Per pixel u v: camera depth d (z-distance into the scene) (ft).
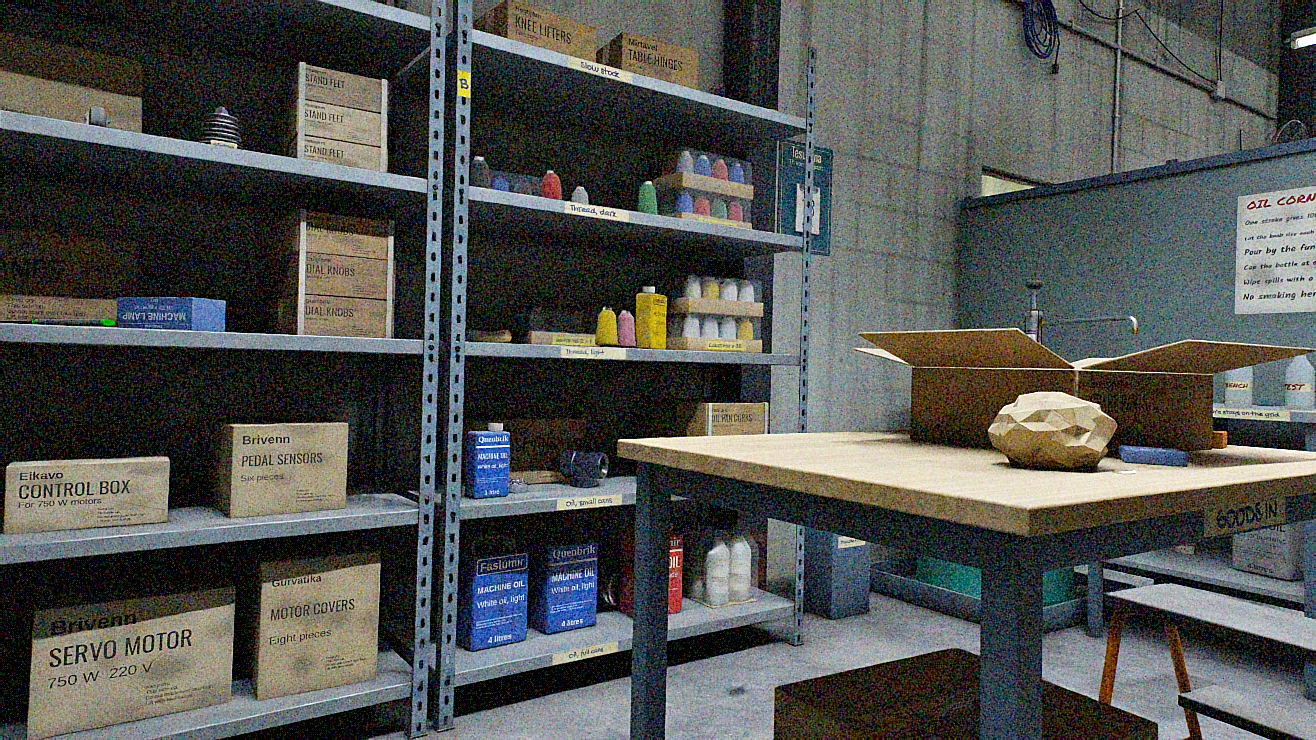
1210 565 9.057
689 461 3.278
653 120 8.614
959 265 13.048
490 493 7.047
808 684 3.698
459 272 6.604
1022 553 2.212
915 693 3.637
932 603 10.223
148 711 5.759
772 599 8.939
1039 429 2.902
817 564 9.870
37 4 6.298
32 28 6.443
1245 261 9.872
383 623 7.837
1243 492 2.822
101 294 6.038
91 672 5.585
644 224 7.634
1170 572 8.804
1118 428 3.612
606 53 8.248
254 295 7.296
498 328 8.600
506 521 8.670
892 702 3.530
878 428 11.997
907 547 2.516
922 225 12.523
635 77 7.564
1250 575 8.665
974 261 12.756
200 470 7.075
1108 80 15.507
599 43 9.271
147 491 5.722
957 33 12.946
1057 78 14.549
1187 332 10.342
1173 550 9.775
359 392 7.806
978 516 2.231
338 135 6.428
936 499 2.339
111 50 6.717
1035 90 14.175
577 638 7.514
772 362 8.559
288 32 6.606
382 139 6.586
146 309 5.862
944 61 12.775
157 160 5.667
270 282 6.915
